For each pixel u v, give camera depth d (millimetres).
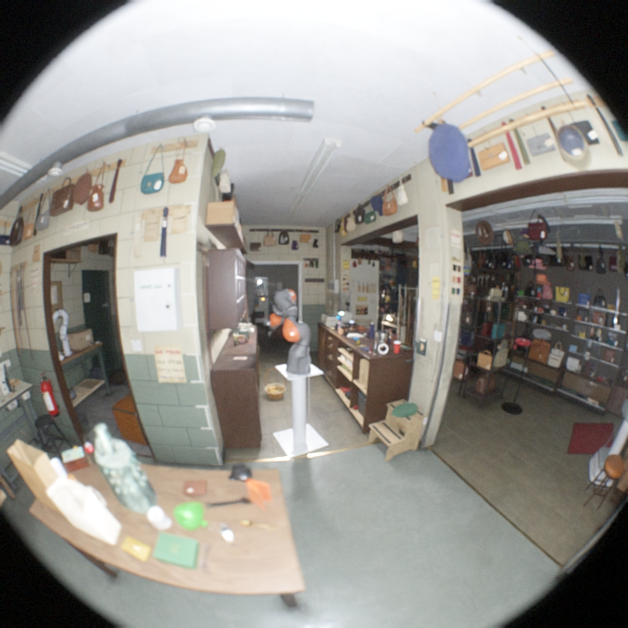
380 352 2283
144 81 512
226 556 437
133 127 739
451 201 1477
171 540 410
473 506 1034
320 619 383
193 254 1448
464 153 607
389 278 5392
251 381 1939
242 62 622
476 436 1905
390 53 528
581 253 1689
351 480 1618
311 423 2538
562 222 1680
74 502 320
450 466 1574
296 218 4203
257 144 1585
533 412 1959
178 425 1603
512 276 3596
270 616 390
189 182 1343
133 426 1677
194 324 1527
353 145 1616
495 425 1992
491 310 4290
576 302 1966
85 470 569
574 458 833
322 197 3038
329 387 3513
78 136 629
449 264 1634
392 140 1452
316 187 2663
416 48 436
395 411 1940
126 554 271
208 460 1707
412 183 1924
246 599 498
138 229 1255
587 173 298
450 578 486
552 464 988
